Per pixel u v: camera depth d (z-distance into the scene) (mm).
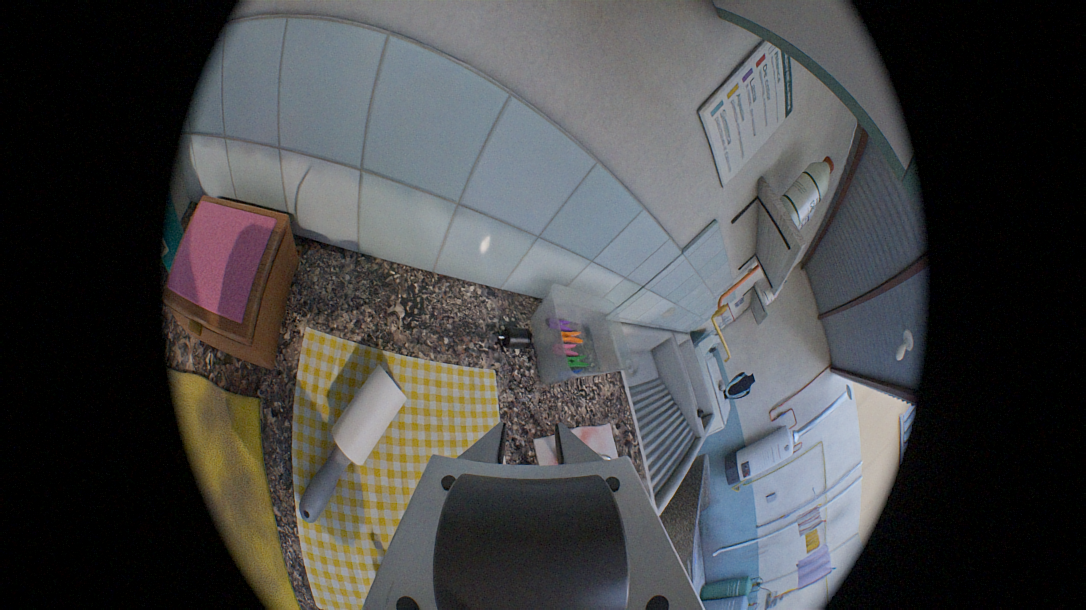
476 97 194
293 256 182
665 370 1139
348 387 205
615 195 347
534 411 386
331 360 201
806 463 846
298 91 89
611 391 551
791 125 236
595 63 195
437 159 234
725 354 2193
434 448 250
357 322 252
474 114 208
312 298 207
